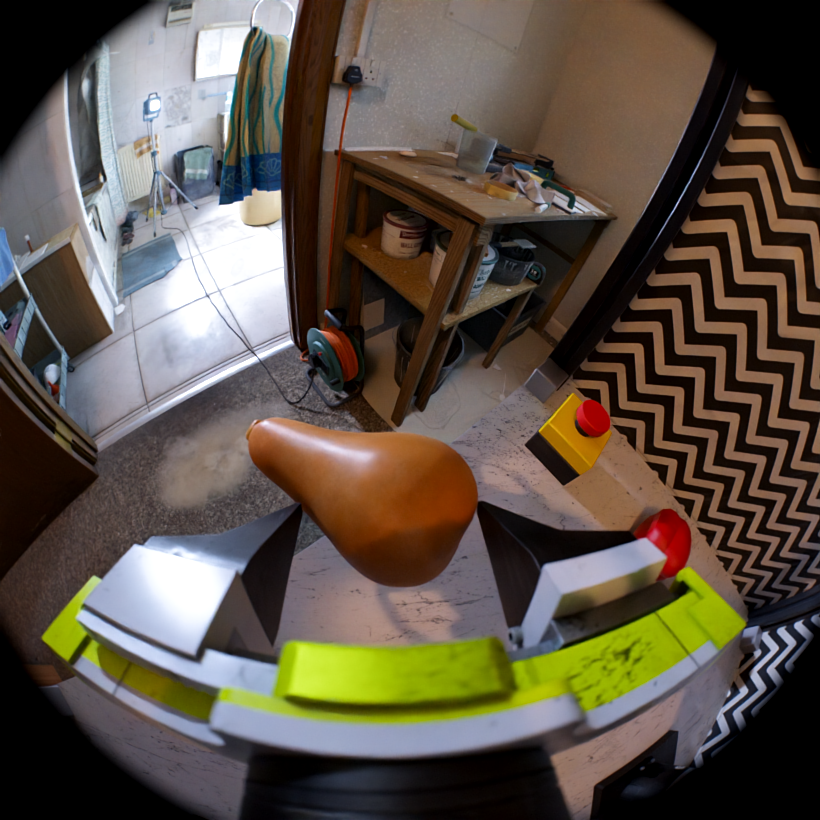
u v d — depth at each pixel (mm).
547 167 1140
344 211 814
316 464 120
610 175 977
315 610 206
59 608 396
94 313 949
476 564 253
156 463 849
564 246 1367
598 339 318
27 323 521
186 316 1254
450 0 364
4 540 316
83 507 656
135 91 938
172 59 921
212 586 54
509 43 576
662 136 671
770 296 148
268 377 1154
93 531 629
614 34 443
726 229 162
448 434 1163
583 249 1236
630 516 306
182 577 54
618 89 662
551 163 1114
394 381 1260
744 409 215
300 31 343
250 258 1599
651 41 349
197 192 2058
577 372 402
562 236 1346
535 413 370
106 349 1042
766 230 122
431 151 859
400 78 586
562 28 530
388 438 122
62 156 418
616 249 1159
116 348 1060
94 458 754
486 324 1381
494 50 594
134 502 748
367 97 598
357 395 1178
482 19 455
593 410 284
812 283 94
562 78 803
